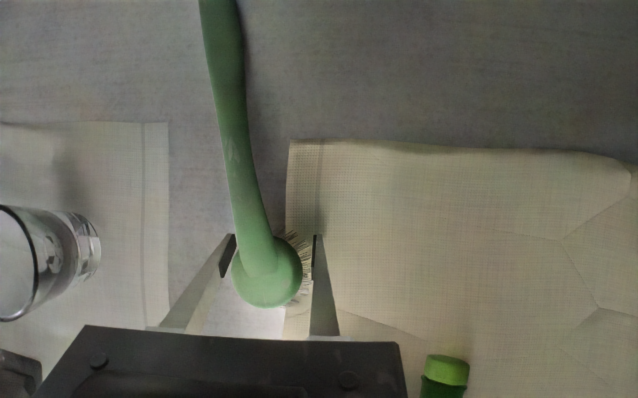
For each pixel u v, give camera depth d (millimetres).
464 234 214
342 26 219
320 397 95
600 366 205
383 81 217
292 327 231
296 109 225
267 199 230
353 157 221
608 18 195
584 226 203
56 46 248
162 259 241
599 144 200
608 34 196
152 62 237
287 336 231
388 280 222
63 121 249
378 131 219
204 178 235
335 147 222
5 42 255
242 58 209
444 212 215
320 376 101
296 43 223
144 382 82
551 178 205
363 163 220
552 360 209
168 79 236
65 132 248
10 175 258
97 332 116
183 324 145
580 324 206
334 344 112
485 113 210
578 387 207
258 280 196
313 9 221
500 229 211
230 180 194
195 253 238
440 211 215
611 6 194
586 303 205
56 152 250
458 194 213
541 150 205
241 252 196
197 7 231
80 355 106
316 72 222
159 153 238
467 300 215
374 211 221
